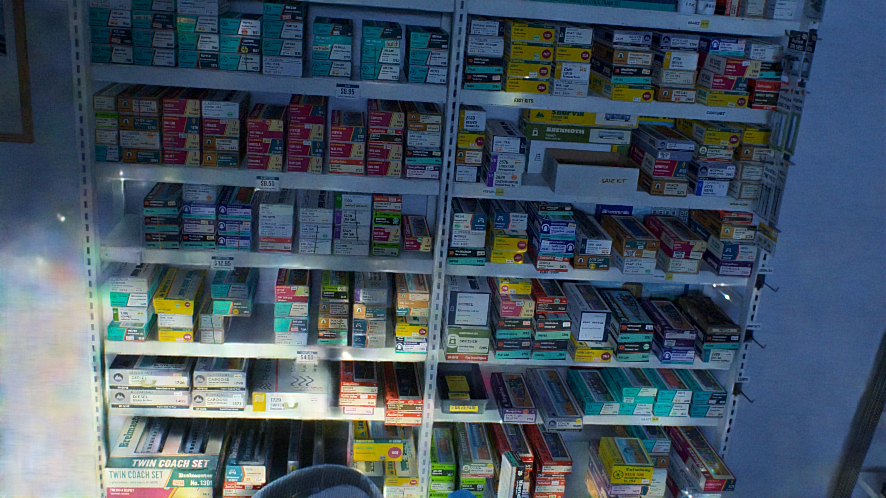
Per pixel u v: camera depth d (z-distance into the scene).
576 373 2.409
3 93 2.135
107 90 1.962
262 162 1.991
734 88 1.999
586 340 2.183
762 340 2.591
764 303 2.551
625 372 2.332
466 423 2.346
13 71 2.121
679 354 2.204
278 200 2.062
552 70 1.983
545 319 2.138
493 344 2.183
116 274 2.078
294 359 2.323
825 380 2.660
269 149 1.983
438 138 2.024
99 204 2.256
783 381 2.646
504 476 2.148
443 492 2.252
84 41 1.835
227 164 1.983
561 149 2.149
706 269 2.203
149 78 1.900
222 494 2.233
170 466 2.082
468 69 1.932
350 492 0.624
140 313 2.092
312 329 2.236
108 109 1.917
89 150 1.905
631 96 1.969
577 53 1.963
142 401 2.118
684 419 2.331
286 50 1.914
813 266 2.527
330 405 2.214
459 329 2.099
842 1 2.278
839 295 2.567
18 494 2.508
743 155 2.082
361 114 2.137
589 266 2.116
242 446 2.244
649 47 1.998
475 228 2.069
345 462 2.415
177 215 1.999
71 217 2.259
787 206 2.456
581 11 1.947
